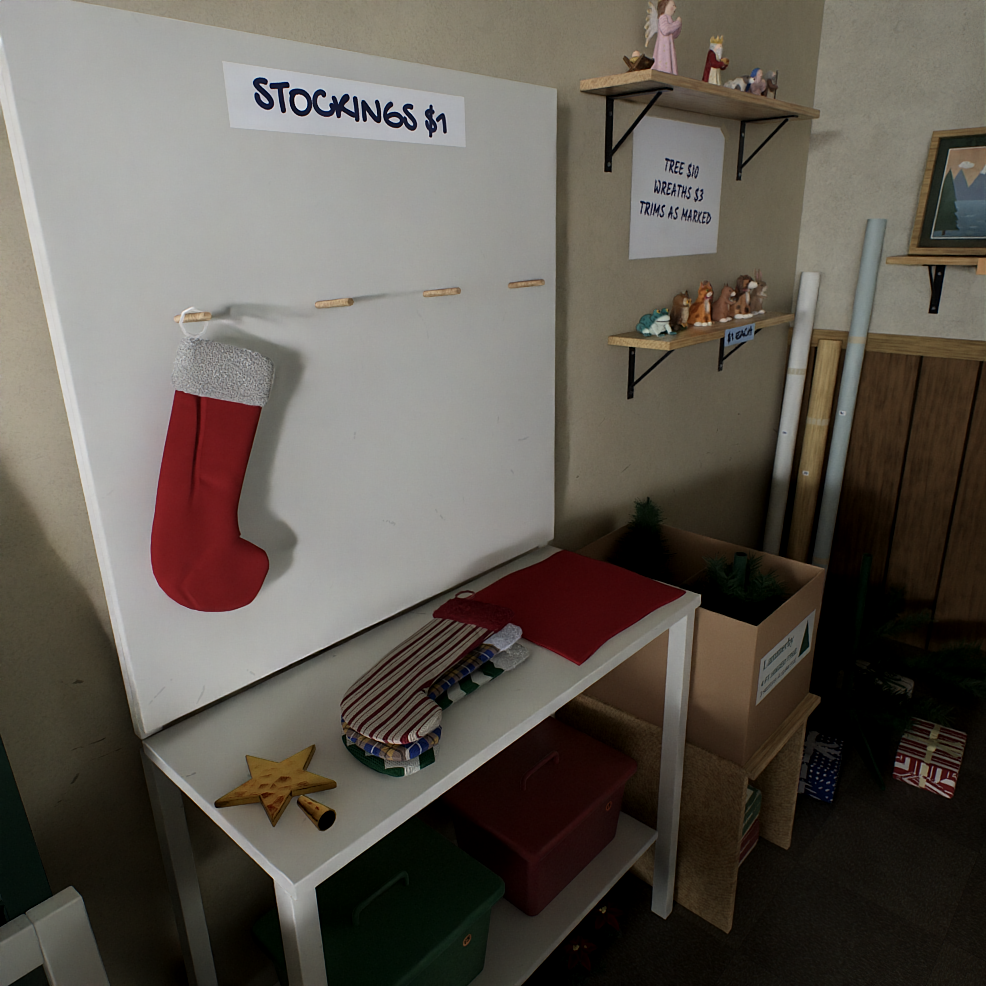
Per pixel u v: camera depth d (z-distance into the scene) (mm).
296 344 1037
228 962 1280
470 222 1226
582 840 1424
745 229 2089
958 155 2024
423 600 1333
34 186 774
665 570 1699
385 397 1172
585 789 1420
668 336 1690
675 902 1657
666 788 1517
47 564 933
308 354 1054
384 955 1103
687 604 1343
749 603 1483
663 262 1818
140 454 911
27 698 949
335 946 1119
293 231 998
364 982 1064
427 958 1101
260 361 949
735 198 2011
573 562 1506
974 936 1565
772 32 1970
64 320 820
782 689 1524
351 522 1175
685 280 1911
